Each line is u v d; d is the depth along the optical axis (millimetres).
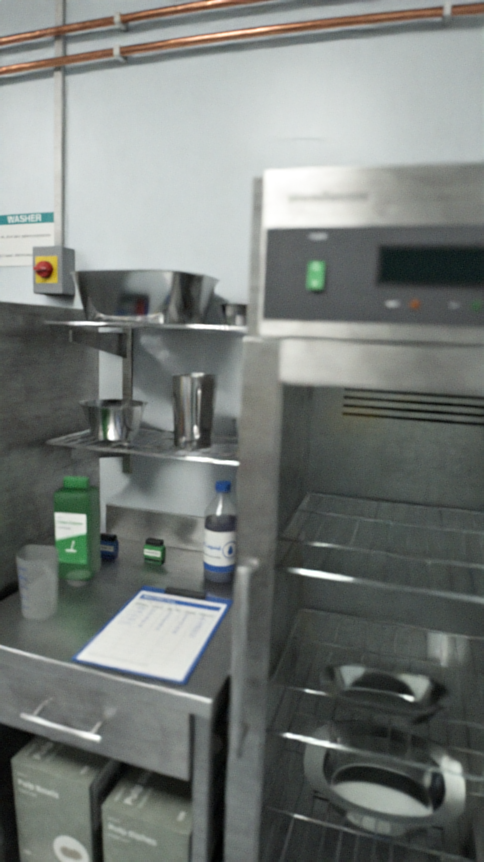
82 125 1430
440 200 703
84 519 1223
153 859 1070
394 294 738
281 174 760
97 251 1474
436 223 709
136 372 1496
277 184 764
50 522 1370
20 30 1441
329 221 750
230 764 944
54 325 1317
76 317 1401
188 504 1511
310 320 779
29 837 1173
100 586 1271
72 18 1391
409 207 716
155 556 1400
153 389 1488
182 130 1350
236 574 817
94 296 1184
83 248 1486
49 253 1444
